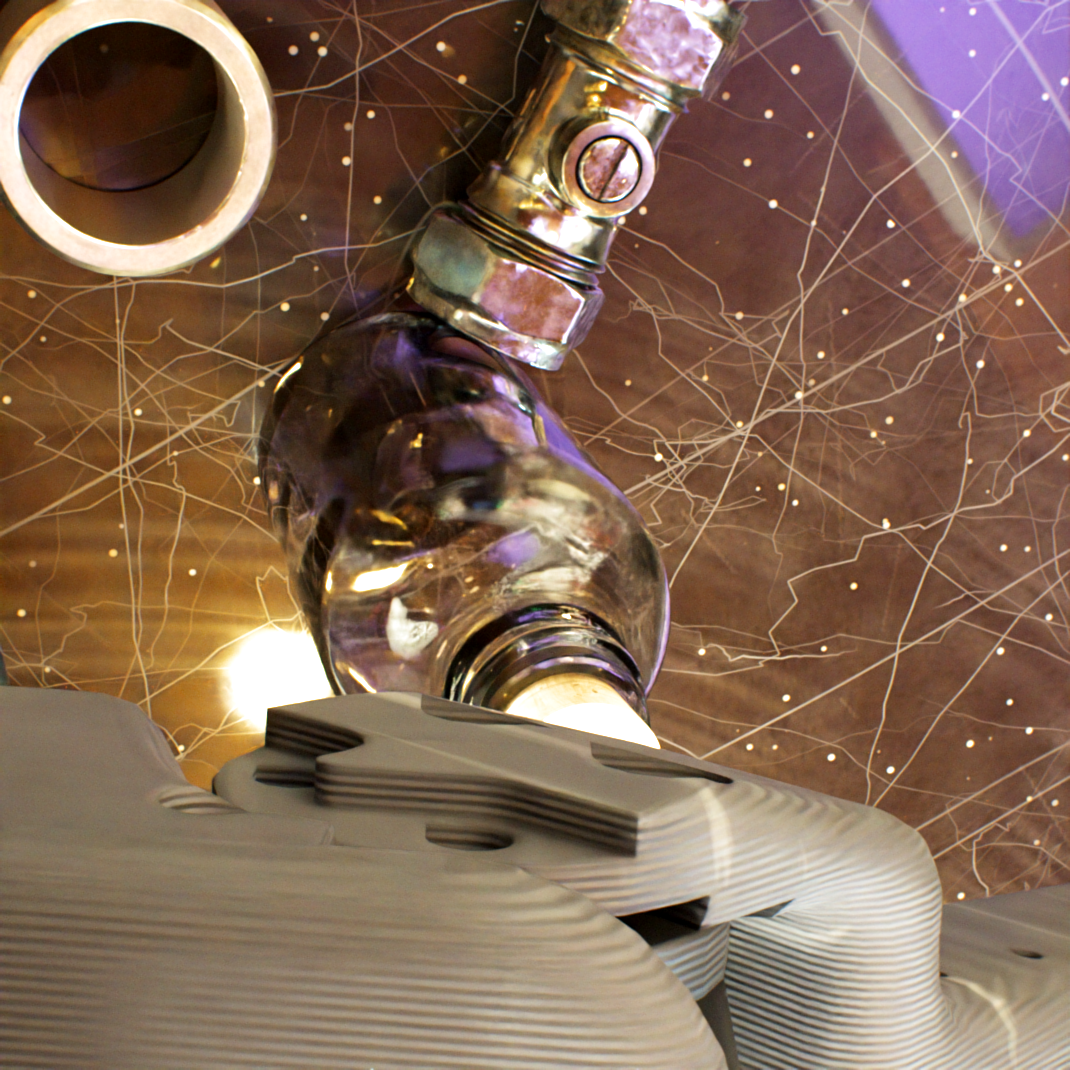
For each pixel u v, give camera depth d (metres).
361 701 0.090
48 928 0.066
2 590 0.295
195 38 0.243
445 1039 0.065
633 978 0.066
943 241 0.305
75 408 0.287
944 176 0.302
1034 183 0.305
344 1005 0.065
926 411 0.315
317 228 0.285
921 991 0.092
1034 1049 0.102
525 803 0.078
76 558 0.295
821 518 0.318
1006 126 0.301
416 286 0.276
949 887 0.350
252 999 0.065
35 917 0.066
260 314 0.288
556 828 0.077
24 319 0.281
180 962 0.065
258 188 0.252
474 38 0.280
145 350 0.286
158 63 0.272
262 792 0.081
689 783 0.079
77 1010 0.066
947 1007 0.095
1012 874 0.351
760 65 0.290
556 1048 0.065
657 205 0.294
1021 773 0.344
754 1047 0.093
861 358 0.310
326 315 0.290
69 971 0.066
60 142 0.273
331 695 0.312
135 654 0.303
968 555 0.326
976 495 0.322
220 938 0.065
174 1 0.241
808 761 0.334
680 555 0.315
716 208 0.296
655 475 0.310
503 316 0.270
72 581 0.296
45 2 0.243
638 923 0.079
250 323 0.288
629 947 0.067
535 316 0.271
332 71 0.277
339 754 0.080
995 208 0.305
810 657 0.327
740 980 0.094
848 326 0.307
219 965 0.065
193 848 0.067
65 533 0.294
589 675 0.215
